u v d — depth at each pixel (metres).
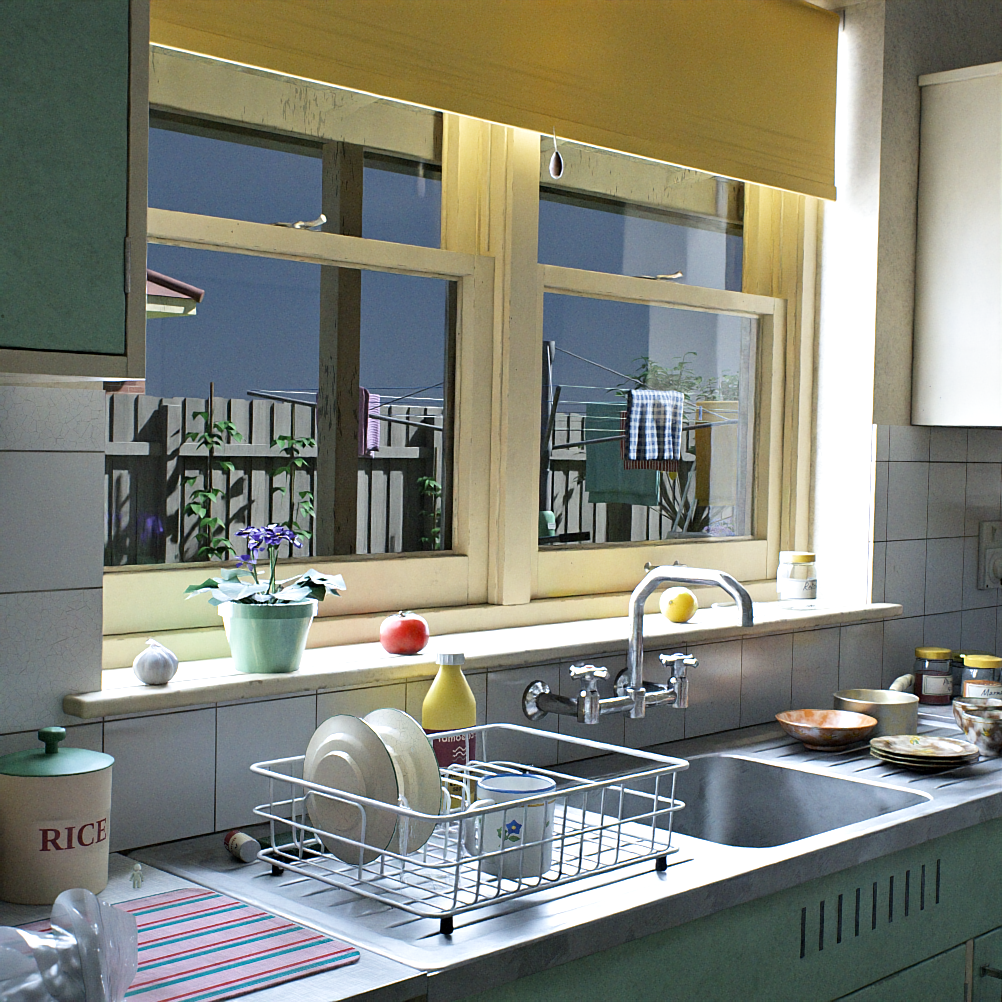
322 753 1.623
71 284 1.327
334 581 1.857
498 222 2.312
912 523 2.912
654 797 1.745
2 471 1.588
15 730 1.611
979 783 2.192
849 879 1.868
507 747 2.145
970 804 2.040
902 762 2.230
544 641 2.182
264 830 1.819
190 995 1.265
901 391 2.877
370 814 1.569
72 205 1.324
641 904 1.555
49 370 1.317
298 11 1.944
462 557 2.301
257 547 1.895
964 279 2.819
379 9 2.040
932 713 2.723
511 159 2.300
